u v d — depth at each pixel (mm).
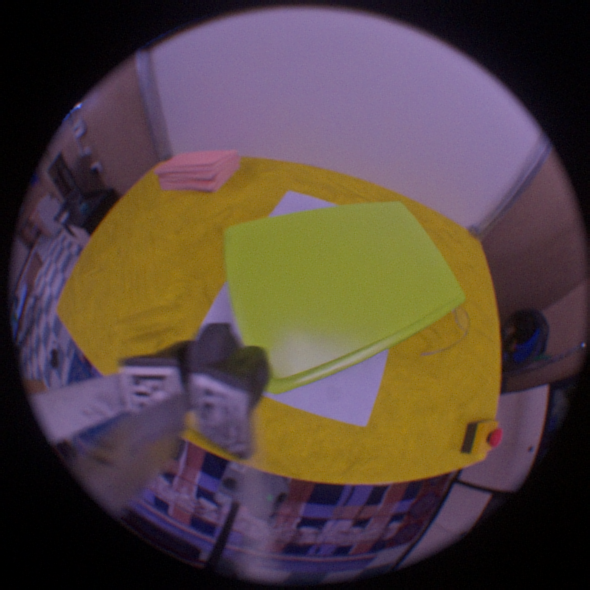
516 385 715
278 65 226
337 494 651
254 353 67
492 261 640
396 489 644
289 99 323
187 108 340
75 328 232
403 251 154
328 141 423
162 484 527
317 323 121
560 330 385
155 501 424
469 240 459
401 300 133
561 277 340
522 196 300
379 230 162
